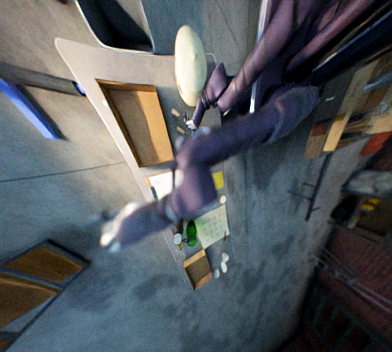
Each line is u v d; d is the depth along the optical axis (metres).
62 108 0.946
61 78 0.837
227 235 1.108
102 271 1.479
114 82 0.457
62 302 1.445
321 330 5.921
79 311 1.556
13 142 0.952
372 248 3.505
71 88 0.853
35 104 0.918
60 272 1.269
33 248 1.116
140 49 0.961
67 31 0.866
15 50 0.853
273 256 3.330
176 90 0.560
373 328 4.160
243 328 4.301
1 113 0.907
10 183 1.014
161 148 0.615
